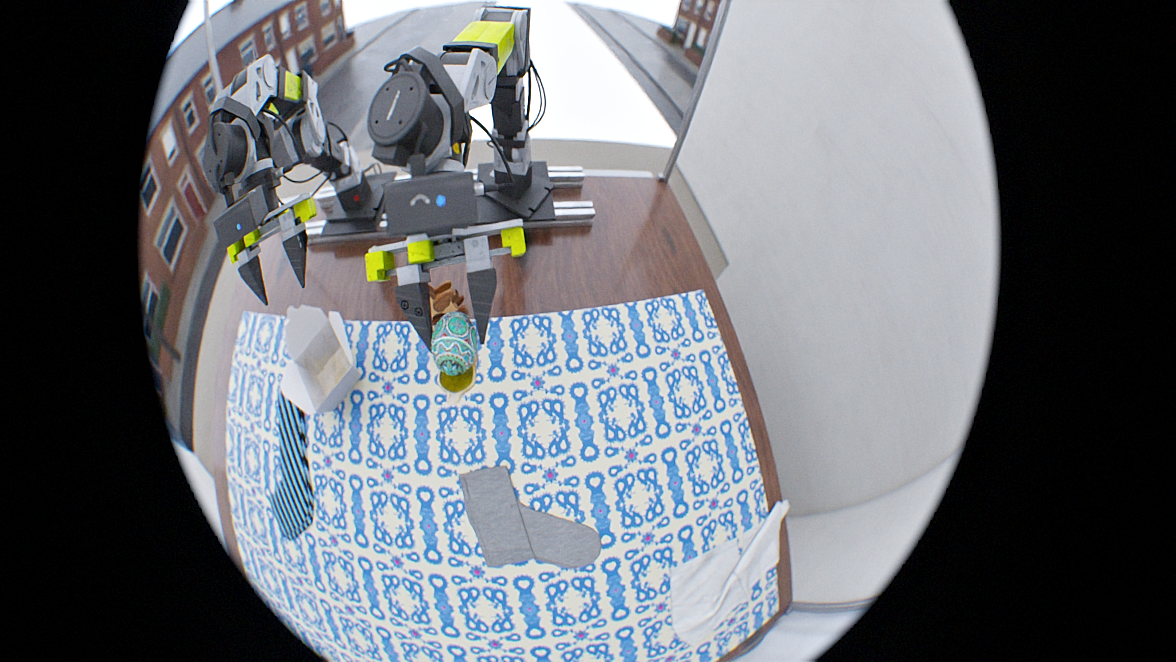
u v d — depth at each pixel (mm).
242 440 174
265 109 152
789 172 1194
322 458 280
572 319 562
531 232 683
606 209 769
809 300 798
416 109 164
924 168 242
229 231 108
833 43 695
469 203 174
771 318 1009
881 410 357
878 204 466
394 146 165
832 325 669
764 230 1062
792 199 884
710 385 506
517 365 489
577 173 778
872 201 492
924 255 265
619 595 251
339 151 433
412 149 185
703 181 2036
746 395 497
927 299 241
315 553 142
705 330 584
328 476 265
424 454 360
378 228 574
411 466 340
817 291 759
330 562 150
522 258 634
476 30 291
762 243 1077
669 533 325
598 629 203
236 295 360
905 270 350
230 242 110
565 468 392
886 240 437
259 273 184
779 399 897
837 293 658
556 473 385
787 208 916
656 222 771
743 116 1511
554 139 2330
